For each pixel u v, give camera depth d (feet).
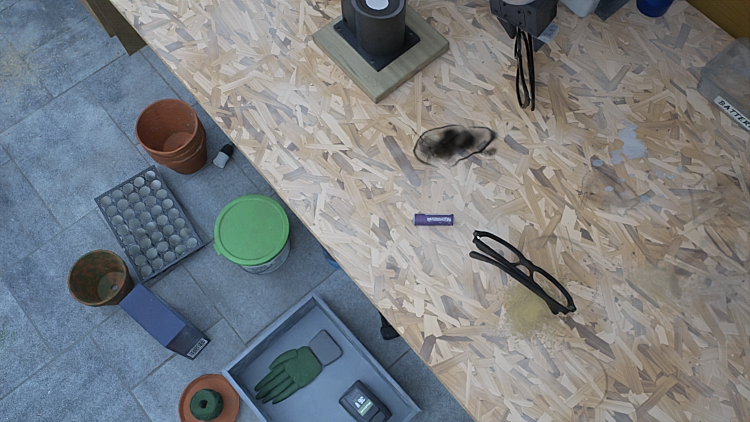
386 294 2.435
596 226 2.534
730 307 2.414
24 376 5.405
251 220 5.372
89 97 6.392
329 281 5.697
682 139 2.673
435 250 2.499
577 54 2.829
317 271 5.730
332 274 5.721
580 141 2.672
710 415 2.274
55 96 6.396
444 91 2.762
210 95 2.757
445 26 2.885
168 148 5.926
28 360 5.453
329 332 5.476
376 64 2.726
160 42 2.857
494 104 2.737
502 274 2.463
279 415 5.230
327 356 5.339
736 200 2.573
